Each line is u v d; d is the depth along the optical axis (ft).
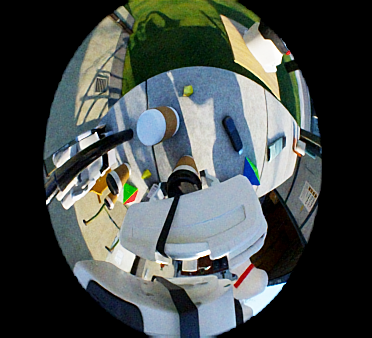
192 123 0.618
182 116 0.606
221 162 0.702
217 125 0.595
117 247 3.768
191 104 0.563
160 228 0.245
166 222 0.222
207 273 10.101
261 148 0.570
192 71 0.448
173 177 0.412
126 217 0.284
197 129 0.630
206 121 0.598
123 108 0.596
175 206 0.281
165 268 5.619
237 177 0.293
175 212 0.279
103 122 0.655
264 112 0.416
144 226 0.253
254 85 0.343
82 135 0.231
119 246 3.987
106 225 1.633
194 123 0.616
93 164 0.461
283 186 1.591
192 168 0.474
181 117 0.610
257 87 0.336
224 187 0.287
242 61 0.250
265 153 0.581
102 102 1.510
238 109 0.506
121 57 1.268
